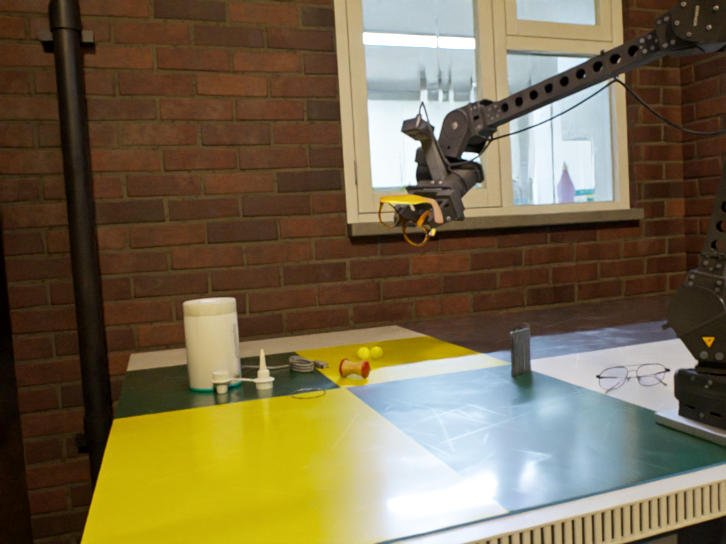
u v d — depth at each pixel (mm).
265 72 1920
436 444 856
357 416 1012
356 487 726
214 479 775
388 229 2027
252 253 1927
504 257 2222
